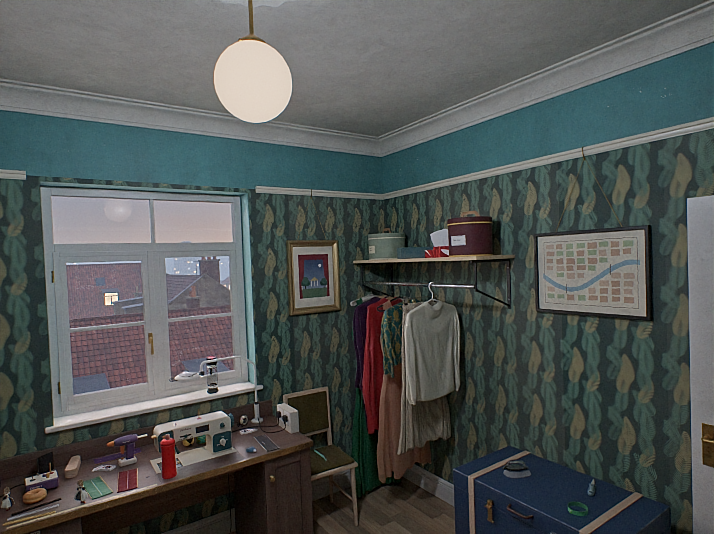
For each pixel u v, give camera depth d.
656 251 2.140
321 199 3.520
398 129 3.468
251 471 2.774
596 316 2.391
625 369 2.282
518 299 2.787
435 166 3.328
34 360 2.485
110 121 2.684
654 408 2.179
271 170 3.283
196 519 2.980
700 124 1.960
